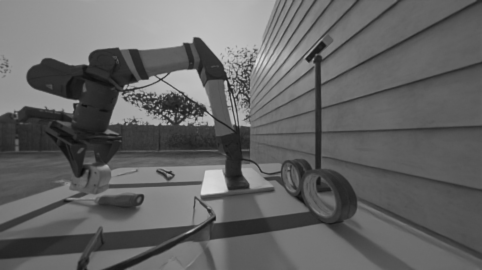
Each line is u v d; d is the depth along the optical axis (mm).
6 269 126
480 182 247
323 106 706
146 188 355
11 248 150
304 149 885
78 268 99
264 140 1829
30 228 186
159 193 326
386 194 415
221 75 364
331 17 639
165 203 278
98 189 246
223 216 236
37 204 253
